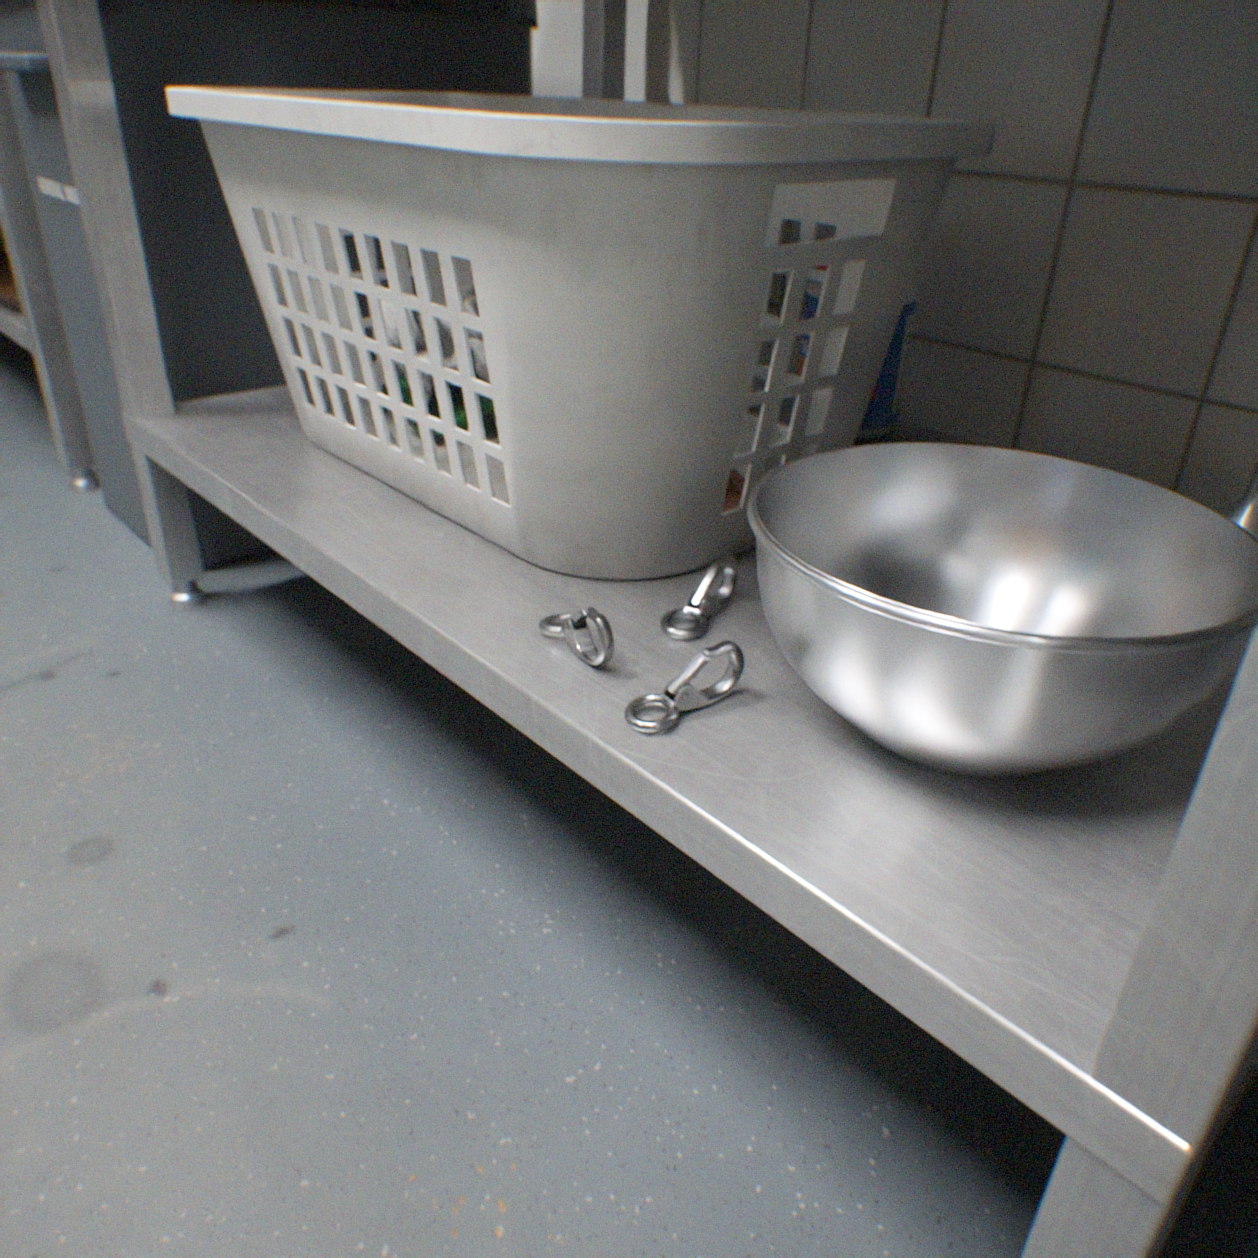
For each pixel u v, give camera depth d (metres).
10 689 0.881
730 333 0.571
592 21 1.094
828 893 0.407
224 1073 0.552
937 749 0.437
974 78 0.890
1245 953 0.281
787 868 0.419
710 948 0.644
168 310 0.976
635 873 0.702
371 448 0.781
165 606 1.025
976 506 0.590
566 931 0.652
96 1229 0.476
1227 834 0.275
